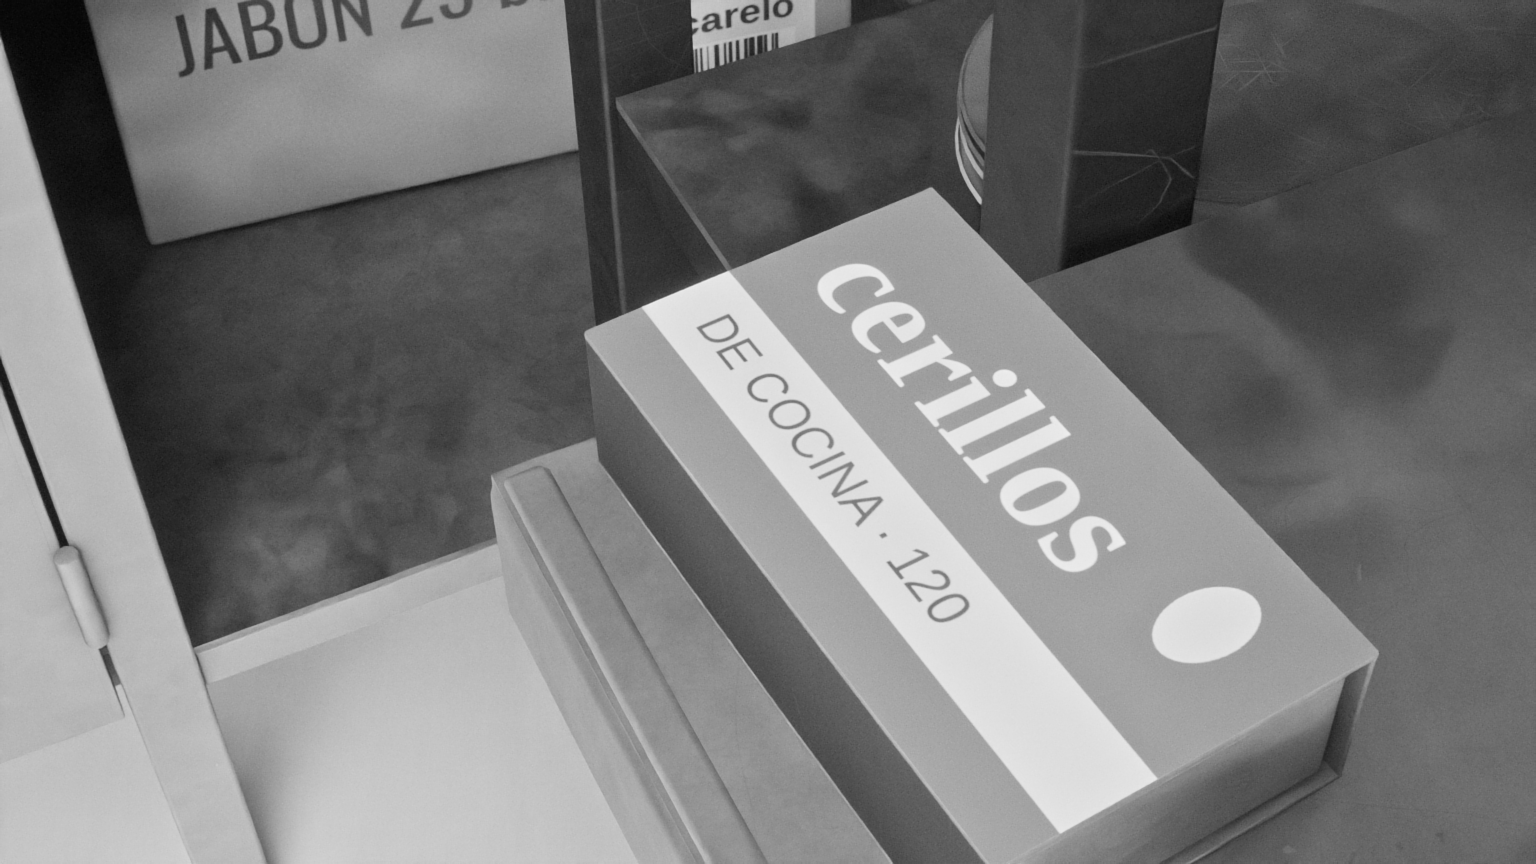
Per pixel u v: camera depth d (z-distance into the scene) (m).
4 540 0.789
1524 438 0.379
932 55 0.712
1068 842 0.295
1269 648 0.310
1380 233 0.414
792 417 0.341
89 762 1.057
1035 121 0.422
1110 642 0.311
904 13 0.727
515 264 1.030
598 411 0.364
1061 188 0.422
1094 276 0.406
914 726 0.302
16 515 0.784
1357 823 0.326
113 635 0.847
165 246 1.041
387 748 1.064
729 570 0.335
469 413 0.965
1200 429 0.380
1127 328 0.397
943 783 0.295
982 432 0.338
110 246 1.041
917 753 0.299
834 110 0.693
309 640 0.907
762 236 0.653
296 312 1.009
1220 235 0.414
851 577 0.319
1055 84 0.410
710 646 0.349
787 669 0.329
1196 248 0.411
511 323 1.003
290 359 0.988
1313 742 0.319
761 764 0.334
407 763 1.058
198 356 0.990
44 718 0.859
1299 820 0.326
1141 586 0.318
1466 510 0.367
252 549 0.913
